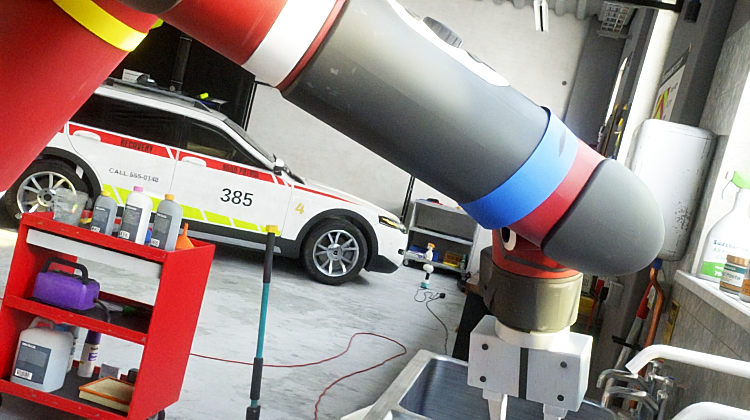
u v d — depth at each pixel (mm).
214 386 4370
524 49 11136
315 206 7992
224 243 7825
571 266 621
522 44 11140
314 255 8074
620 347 2776
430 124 531
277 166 7606
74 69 663
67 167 7320
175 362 3548
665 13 6045
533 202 563
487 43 11243
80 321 3294
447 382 2260
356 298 7821
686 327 2049
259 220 7861
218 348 5082
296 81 519
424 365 2142
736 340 1571
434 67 527
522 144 550
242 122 11624
